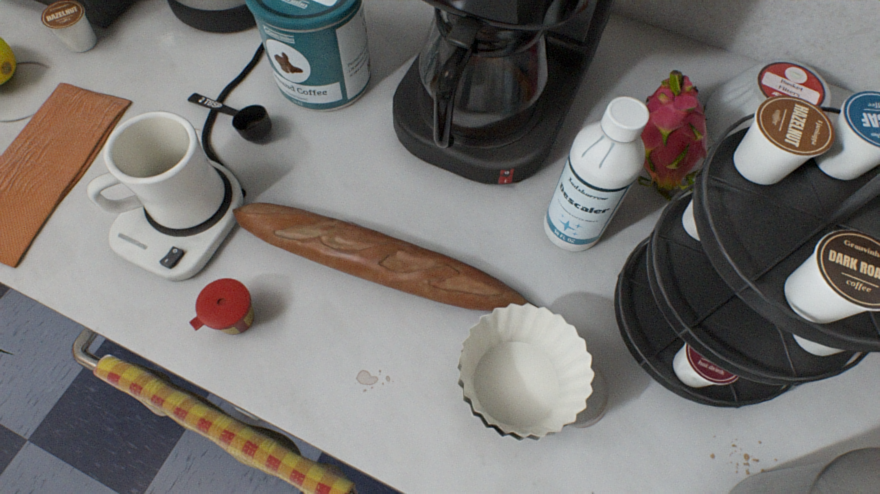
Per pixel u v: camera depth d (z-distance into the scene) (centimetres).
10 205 61.2
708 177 39.7
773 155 36.9
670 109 59.0
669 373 52.0
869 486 36.7
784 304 35.9
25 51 71.6
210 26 72.4
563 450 51.3
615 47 74.1
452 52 48.6
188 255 57.2
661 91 59.7
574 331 48.0
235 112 65.1
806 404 53.6
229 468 123.3
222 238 59.3
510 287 56.1
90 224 60.7
